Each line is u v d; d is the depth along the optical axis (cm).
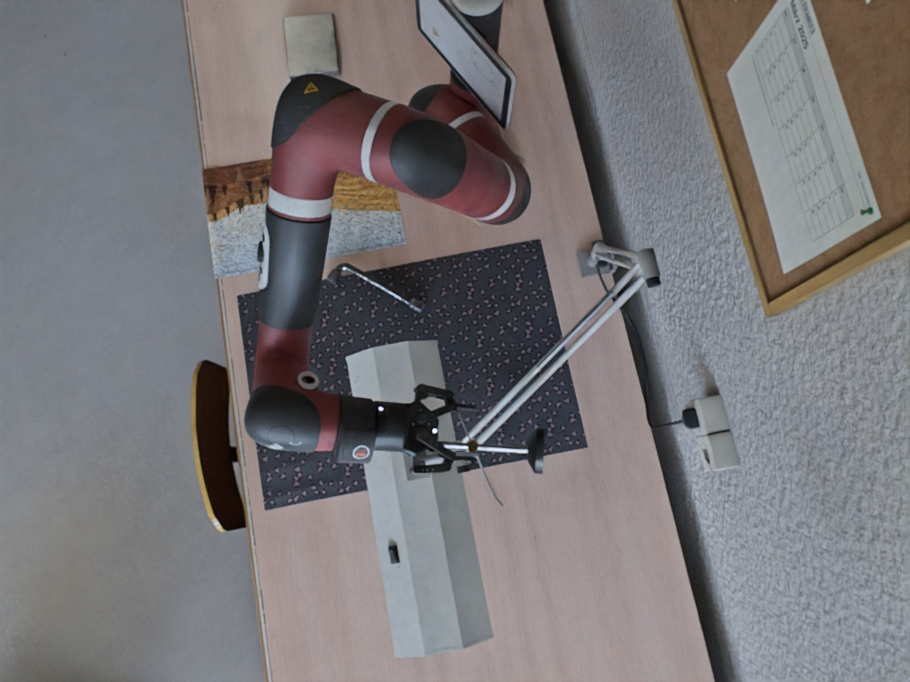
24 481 223.1
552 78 168.5
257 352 108.8
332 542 145.7
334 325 155.5
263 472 148.7
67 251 239.5
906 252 71.6
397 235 160.0
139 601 215.2
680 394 145.9
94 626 213.7
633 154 147.0
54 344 232.6
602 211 177.8
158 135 248.7
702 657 140.7
